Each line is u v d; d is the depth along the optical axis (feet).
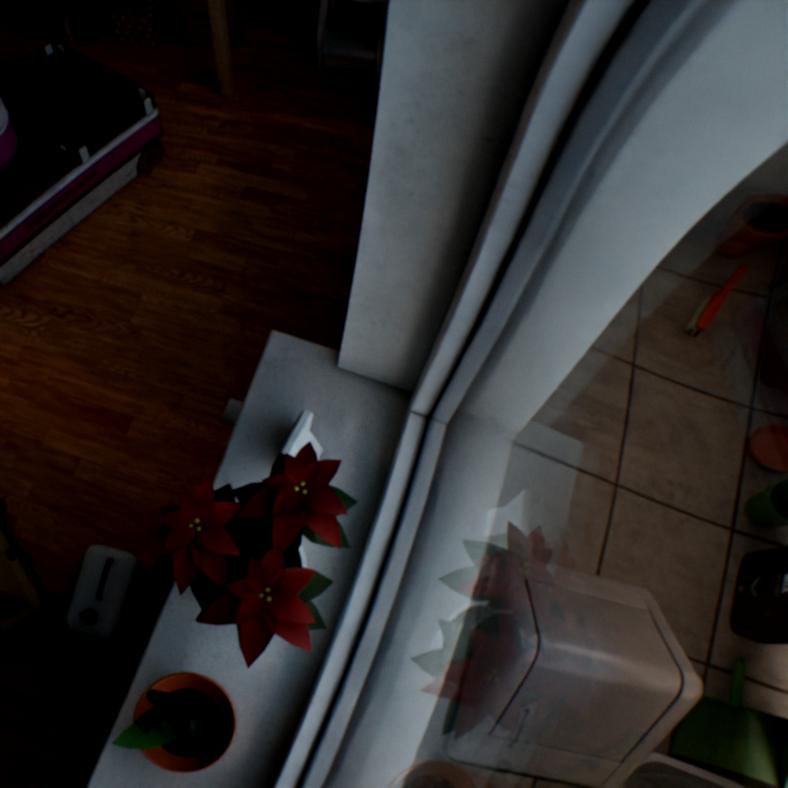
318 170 7.187
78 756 5.919
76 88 6.969
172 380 6.755
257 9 8.128
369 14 7.721
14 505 6.667
